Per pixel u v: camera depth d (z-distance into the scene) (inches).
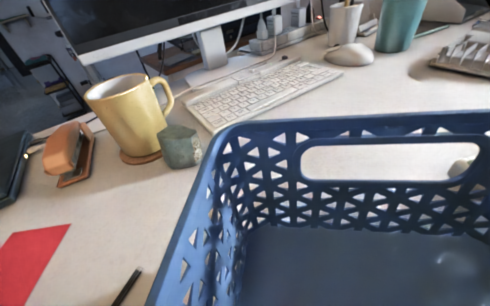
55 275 7.90
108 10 13.57
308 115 13.00
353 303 5.61
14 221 10.36
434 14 21.72
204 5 16.28
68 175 11.89
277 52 22.96
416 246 6.38
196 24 16.65
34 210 10.71
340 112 12.69
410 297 5.51
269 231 7.51
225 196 5.33
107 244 8.52
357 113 12.34
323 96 14.41
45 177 12.68
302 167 9.90
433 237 6.49
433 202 5.72
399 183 5.46
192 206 3.50
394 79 14.59
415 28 16.70
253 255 6.98
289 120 4.85
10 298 7.47
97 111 10.18
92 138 14.57
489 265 5.70
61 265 8.17
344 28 19.75
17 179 12.34
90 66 89.49
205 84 18.12
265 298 6.02
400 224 6.48
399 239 6.60
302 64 18.05
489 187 5.11
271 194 6.57
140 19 14.64
